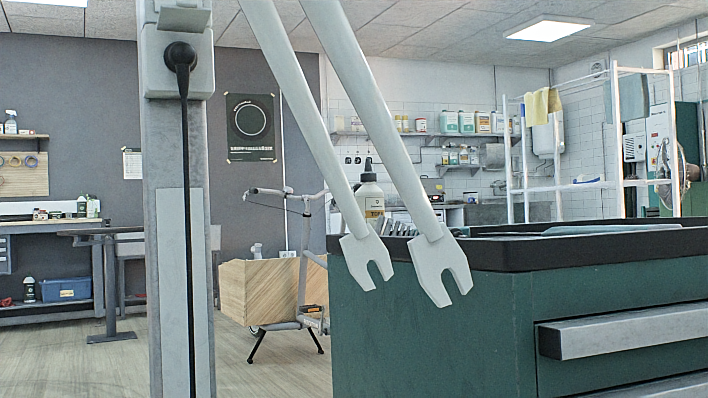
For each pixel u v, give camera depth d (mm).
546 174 7957
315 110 448
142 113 834
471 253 610
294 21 5666
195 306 824
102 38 5930
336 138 6668
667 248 631
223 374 3427
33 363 3918
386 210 6348
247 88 6468
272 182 6537
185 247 822
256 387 3132
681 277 645
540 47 6967
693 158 6158
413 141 7211
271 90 6569
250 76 6486
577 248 585
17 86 5632
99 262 5286
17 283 5575
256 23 431
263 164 6506
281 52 435
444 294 374
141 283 5989
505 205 6955
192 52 761
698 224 1069
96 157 5871
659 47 6669
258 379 3287
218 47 6365
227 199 6344
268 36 432
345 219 466
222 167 6336
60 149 5752
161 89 770
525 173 4107
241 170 6412
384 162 367
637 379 617
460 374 641
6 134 5406
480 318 606
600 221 1191
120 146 5959
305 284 3422
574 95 7739
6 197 5566
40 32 5666
